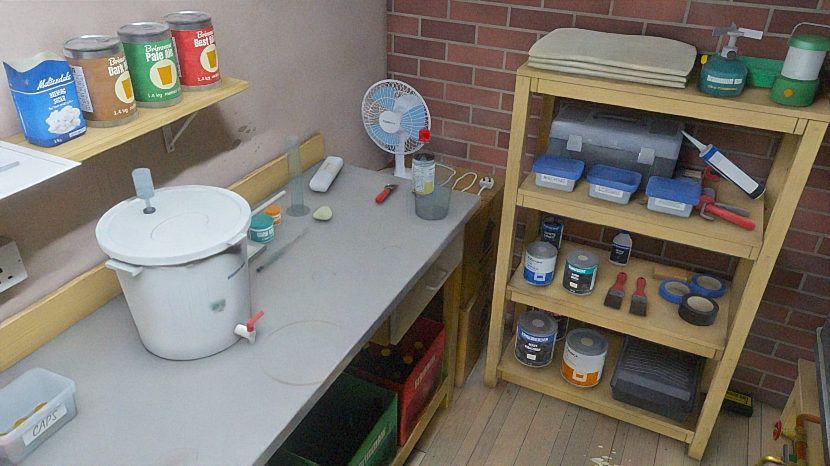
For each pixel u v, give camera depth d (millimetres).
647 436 2301
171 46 1314
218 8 1594
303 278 1578
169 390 1245
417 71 2439
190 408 1207
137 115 1286
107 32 1326
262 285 1549
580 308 2137
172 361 1315
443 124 2496
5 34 1142
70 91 1153
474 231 2175
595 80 1768
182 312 1242
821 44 1531
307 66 2001
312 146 2102
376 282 1570
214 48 1425
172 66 1325
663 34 2006
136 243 1193
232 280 1280
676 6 1955
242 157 1819
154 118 1286
